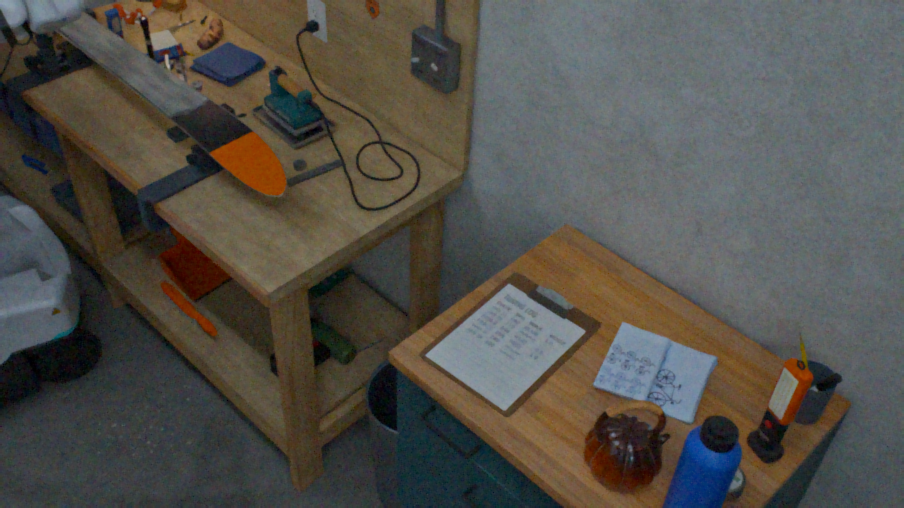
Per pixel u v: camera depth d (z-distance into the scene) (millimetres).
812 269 1783
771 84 1656
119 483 2743
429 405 1925
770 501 1717
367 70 2477
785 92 1644
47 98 2562
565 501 1669
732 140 1771
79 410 2923
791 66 1613
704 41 1712
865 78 1531
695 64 1749
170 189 2291
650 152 1931
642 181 1985
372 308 2966
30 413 2911
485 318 1960
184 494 2722
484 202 2420
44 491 2721
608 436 1640
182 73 2668
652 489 1683
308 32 2593
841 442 1940
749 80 1684
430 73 2219
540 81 2062
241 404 2744
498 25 2073
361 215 2262
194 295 2981
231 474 2773
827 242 1730
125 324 3179
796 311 1858
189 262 3087
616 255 2116
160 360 3072
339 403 2717
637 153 1958
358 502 2717
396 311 2960
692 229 1949
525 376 1852
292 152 2430
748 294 1925
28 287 2772
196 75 2667
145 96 2320
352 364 2801
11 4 2181
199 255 3111
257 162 2189
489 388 1828
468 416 1784
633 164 1980
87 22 2554
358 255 2334
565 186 2166
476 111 2268
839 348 1828
